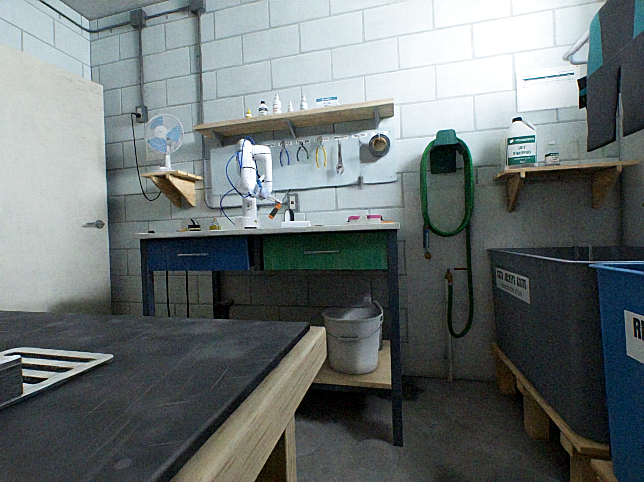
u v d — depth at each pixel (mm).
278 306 2099
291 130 1962
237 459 90
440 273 1841
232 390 110
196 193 2234
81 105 2183
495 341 1776
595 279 867
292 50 2039
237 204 2156
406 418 1459
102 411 99
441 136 1701
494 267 1630
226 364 134
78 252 2143
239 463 91
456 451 1225
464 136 1797
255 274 2136
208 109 2197
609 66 1135
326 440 1320
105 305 2304
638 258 1425
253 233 1370
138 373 127
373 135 1905
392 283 1258
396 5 1874
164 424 91
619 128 1609
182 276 2277
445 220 1829
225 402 102
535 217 1715
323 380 1409
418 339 1879
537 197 1710
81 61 2371
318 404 1609
